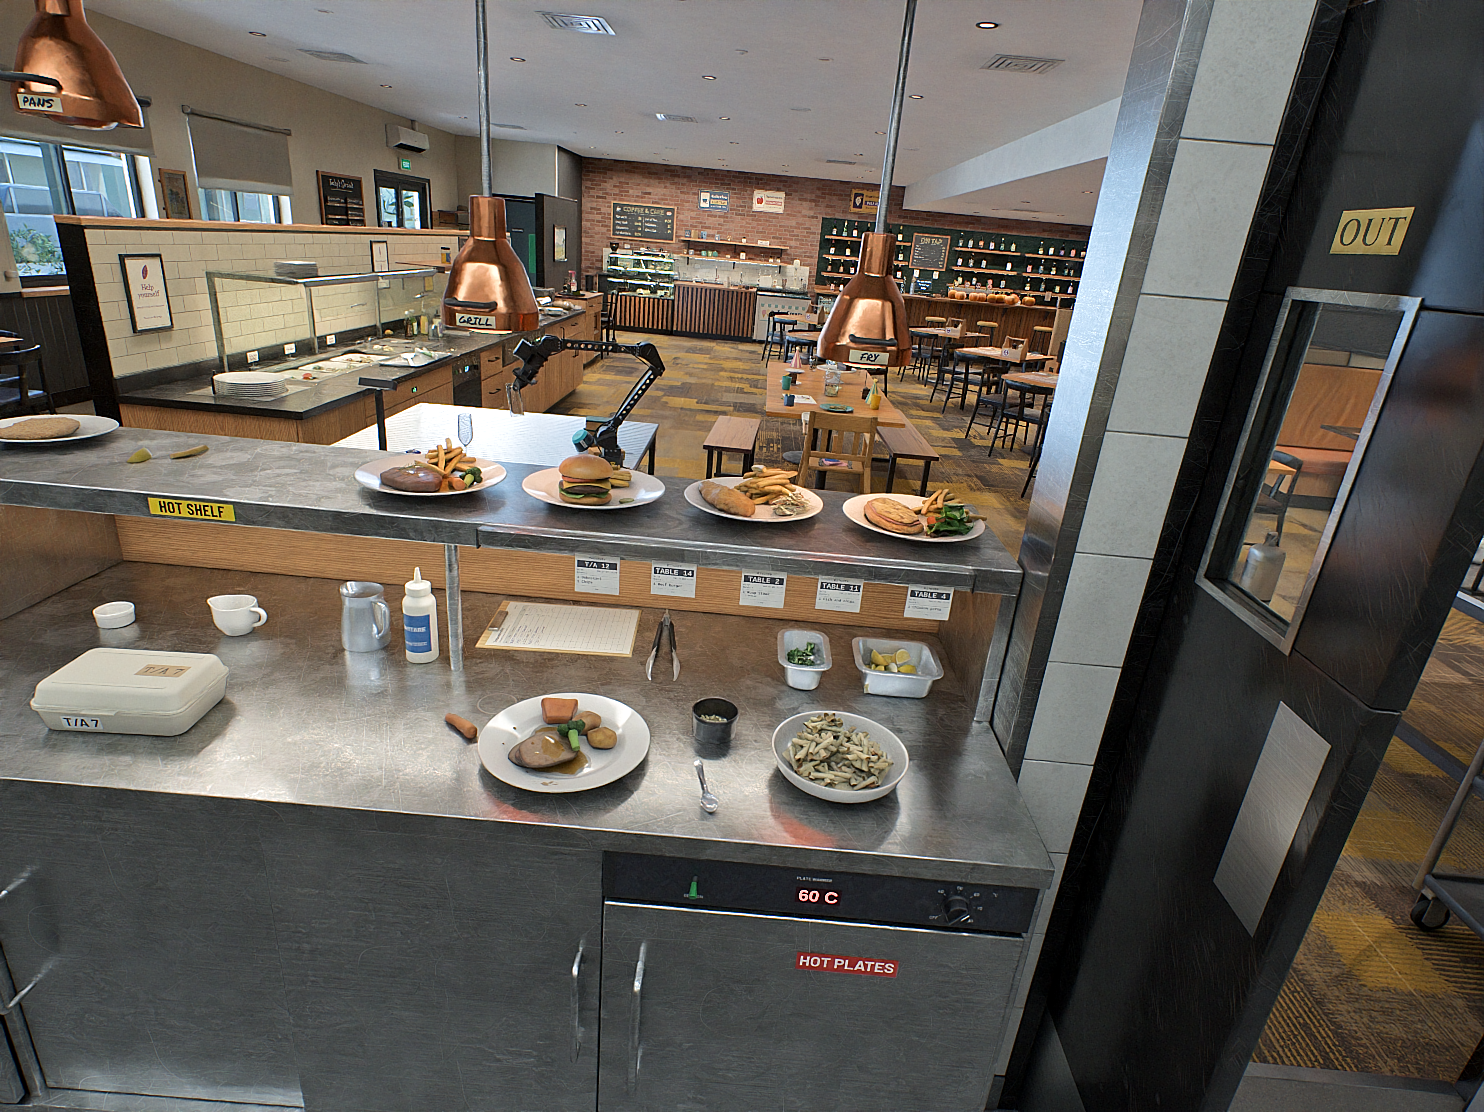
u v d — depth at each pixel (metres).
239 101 8.386
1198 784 1.215
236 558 1.888
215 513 1.443
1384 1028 2.082
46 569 1.690
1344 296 0.998
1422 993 2.198
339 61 7.747
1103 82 5.737
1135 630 1.363
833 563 1.419
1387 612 0.891
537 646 1.675
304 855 1.244
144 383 3.582
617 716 1.434
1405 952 2.330
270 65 8.425
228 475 1.554
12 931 1.352
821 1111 1.394
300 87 9.414
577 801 1.243
